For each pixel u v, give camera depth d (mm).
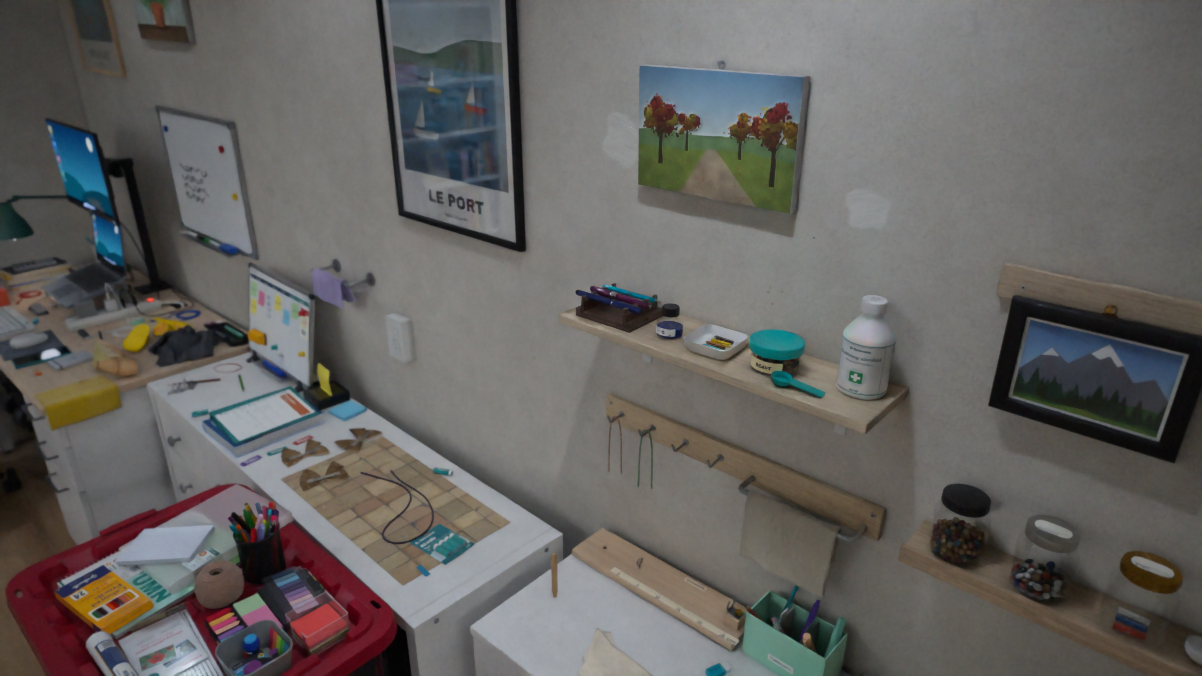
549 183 1518
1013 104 936
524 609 1488
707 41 1190
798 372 1165
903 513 1204
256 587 1531
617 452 1619
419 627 1444
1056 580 1016
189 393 2285
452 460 2087
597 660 1364
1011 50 920
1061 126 909
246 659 1332
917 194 1044
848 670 1372
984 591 1037
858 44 1038
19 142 3162
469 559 1613
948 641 1217
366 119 1881
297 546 1620
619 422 1538
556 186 1507
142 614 1438
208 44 2332
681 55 1229
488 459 1965
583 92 1389
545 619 1464
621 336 1297
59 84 3210
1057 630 985
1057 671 1111
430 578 1559
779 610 1404
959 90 971
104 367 2337
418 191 1810
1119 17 842
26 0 3056
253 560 1505
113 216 2696
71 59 3218
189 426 2142
